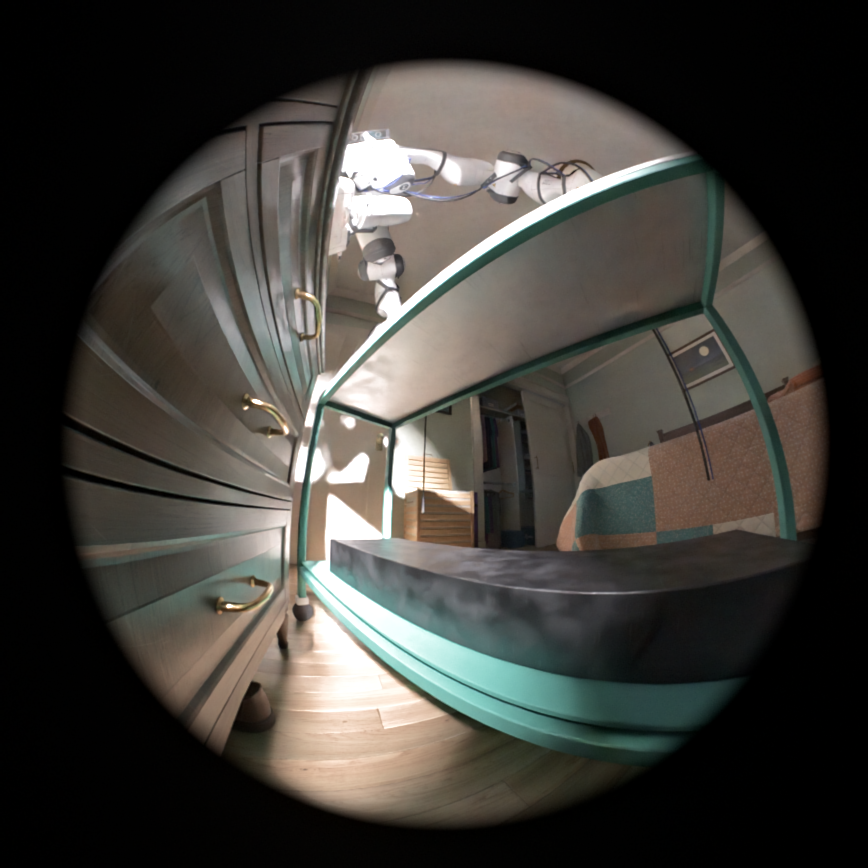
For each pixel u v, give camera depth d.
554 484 2.626
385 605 0.341
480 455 2.178
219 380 0.149
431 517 1.394
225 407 0.170
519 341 0.516
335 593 0.381
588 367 2.928
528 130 0.558
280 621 0.337
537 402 2.924
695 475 0.424
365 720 0.197
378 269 0.776
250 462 0.255
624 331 0.404
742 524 0.252
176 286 0.060
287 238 0.175
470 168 0.399
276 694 0.193
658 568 0.159
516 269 0.328
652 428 1.990
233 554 0.194
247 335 0.185
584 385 2.992
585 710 0.082
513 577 0.244
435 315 0.448
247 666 0.146
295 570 1.063
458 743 0.162
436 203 1.223
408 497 1.590
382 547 0.499
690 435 0.470
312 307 0.386
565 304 0.389
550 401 3.079
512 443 3.000
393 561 0.353
